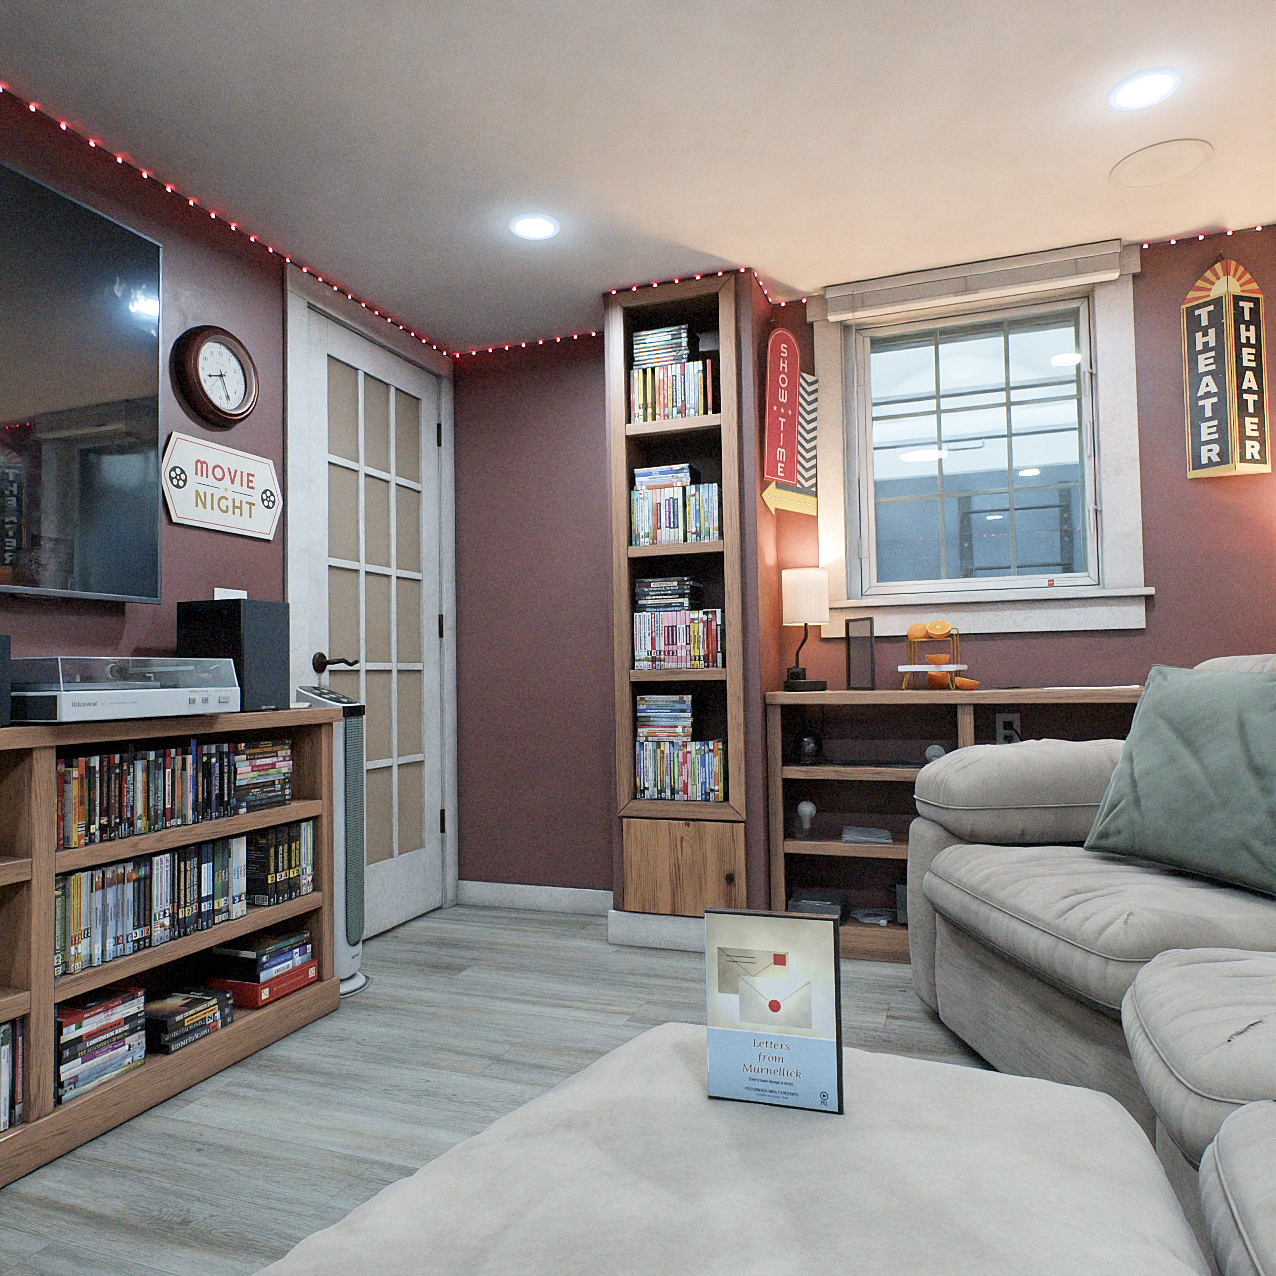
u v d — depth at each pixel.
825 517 3.070
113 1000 1.830
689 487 2.948
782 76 1.960
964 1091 0.952
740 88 1.998
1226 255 2.698
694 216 2.554
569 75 1.945
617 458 3.002
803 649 3.102
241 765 2.161
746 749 2.841
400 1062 2.081
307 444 2.805
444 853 3.480
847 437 3.125
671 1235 0.709
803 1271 0.665
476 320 3.272
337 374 3.004
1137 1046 1.168
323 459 2.903
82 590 2.025
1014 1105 0.916
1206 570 2.692
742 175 2.348
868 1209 0.740
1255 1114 0.860
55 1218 1.496
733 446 2.865
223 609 2.205
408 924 3.247
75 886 1.756
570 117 2.091
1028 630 2.839
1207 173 2.375
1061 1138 0.850
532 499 3.482
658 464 3.221
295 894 2.318
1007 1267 0.665
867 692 2.760
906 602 2.945
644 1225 0.722
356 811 2.604
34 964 1.659
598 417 3.395
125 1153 1.699
